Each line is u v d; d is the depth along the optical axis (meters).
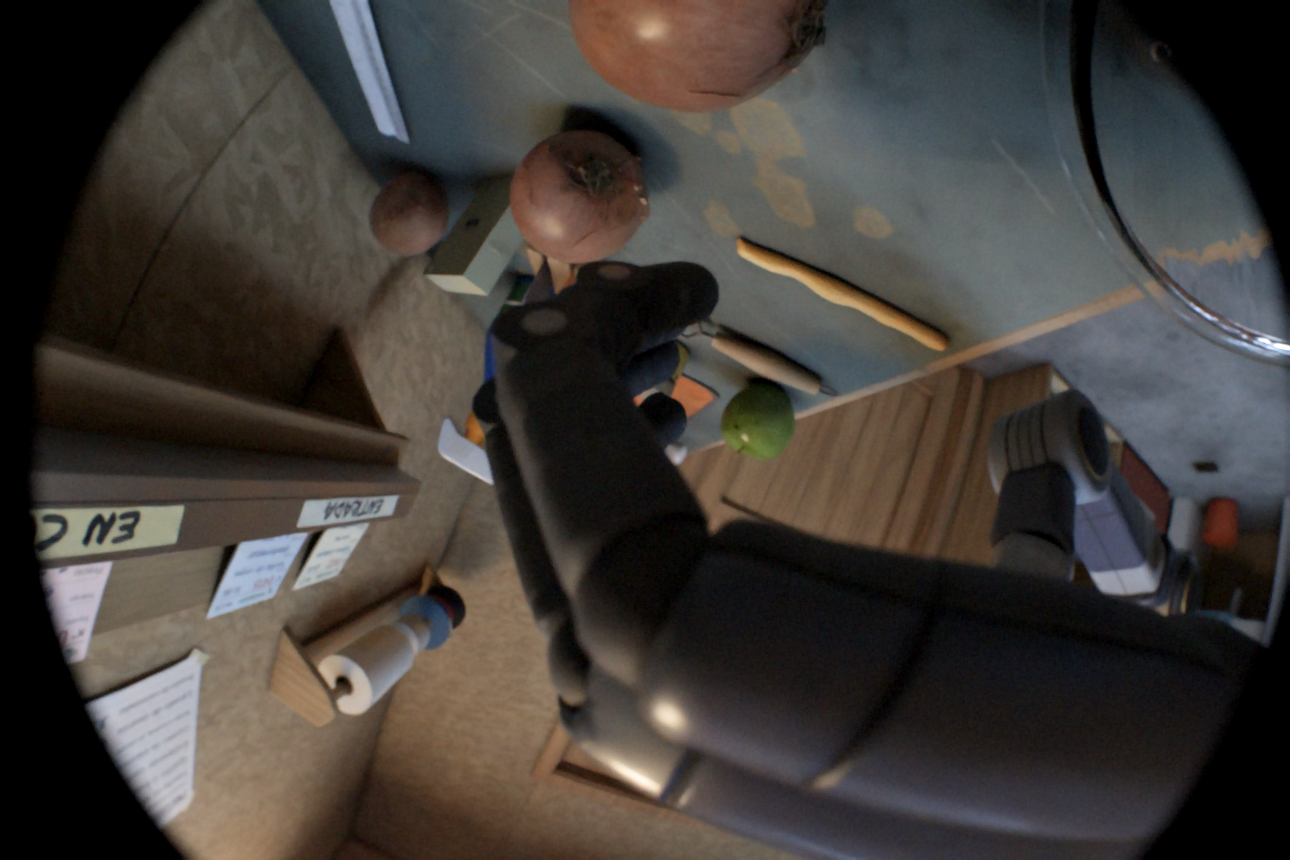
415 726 1.242
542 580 0.053
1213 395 0.831
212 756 0.356
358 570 0.752
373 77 0.203
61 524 0.072
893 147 0.151
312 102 0.244
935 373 1.675
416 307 0.607
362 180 0.362
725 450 1.528
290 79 0.210
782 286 0.301
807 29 0.083
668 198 0.259
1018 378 1.457
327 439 0.311
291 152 0.256
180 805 0.275
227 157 0.199
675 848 1.306
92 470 0.085
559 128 0.227
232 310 0.278
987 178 0.138
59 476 0.070
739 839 1.339
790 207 0.221
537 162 0.194
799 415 0.547
